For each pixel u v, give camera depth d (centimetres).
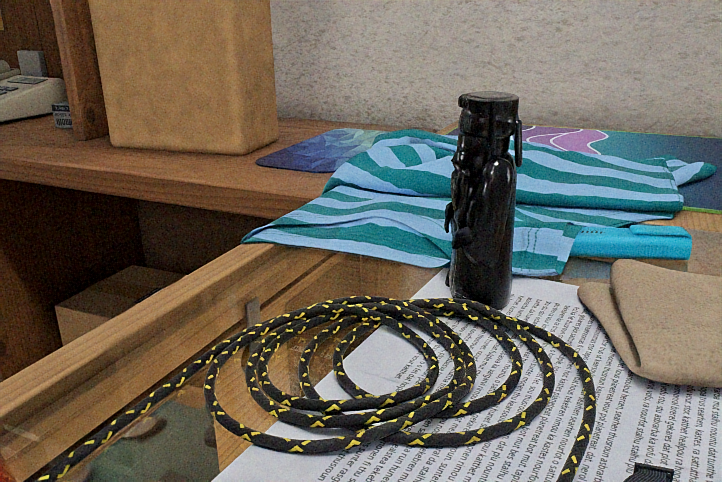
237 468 25.4
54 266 112.5
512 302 38.4
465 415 28.3
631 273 34.8
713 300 33.4
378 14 95.4
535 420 27.9
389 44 96.3
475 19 89.7
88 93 91.6
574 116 88.5
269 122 88.2
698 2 77.9
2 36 129.3
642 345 30.1
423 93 96.6
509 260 37.0
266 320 35.7
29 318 109.4
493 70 91.0
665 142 75.8
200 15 77.4
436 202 51.4
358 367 32.1
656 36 81.0
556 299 38.7
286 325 35.2
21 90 108.0
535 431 27.2
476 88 92.9
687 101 82.0
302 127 99.3
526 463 25.4
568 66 86.6
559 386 30.3
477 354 33.0
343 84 101.7
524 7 86.5
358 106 101.9
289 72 105.1
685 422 27.6
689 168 59.7
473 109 34.1
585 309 37.5
